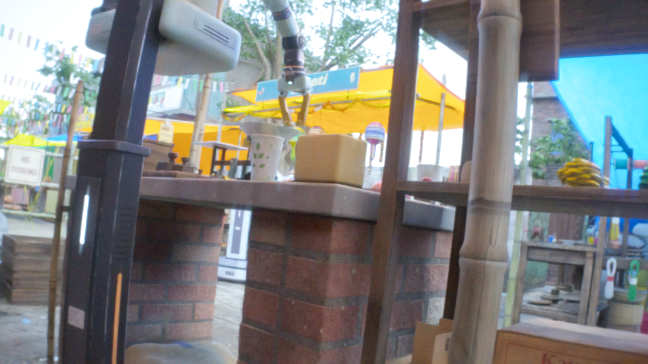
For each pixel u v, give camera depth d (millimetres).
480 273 576
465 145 1170
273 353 1023
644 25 799
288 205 993
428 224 1161
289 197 993
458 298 597
